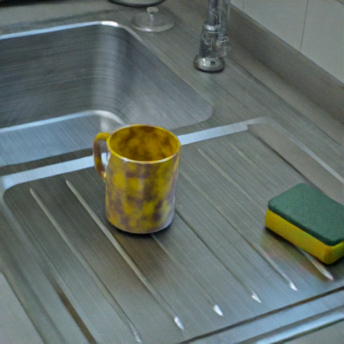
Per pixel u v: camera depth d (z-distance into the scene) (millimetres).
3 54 1400
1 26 1412
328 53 1241
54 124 1481
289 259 989
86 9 1497
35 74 1441
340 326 898
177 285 940
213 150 1165
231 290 939
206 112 1271
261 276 961
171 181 984
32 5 1496
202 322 896
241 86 1302
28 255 954
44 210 1031
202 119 1283
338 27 1211
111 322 887
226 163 1142
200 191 1083
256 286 947
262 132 1203
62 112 1495
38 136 1447
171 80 1343
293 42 1307
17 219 1016
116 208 994
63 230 1000
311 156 1161
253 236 1019
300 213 1002
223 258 978
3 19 1443
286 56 1315
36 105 1466
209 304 919
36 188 1068
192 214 1046
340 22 1205
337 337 885
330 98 1245
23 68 1426
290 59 1308
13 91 1435
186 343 861
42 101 1468
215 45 1302
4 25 1416
